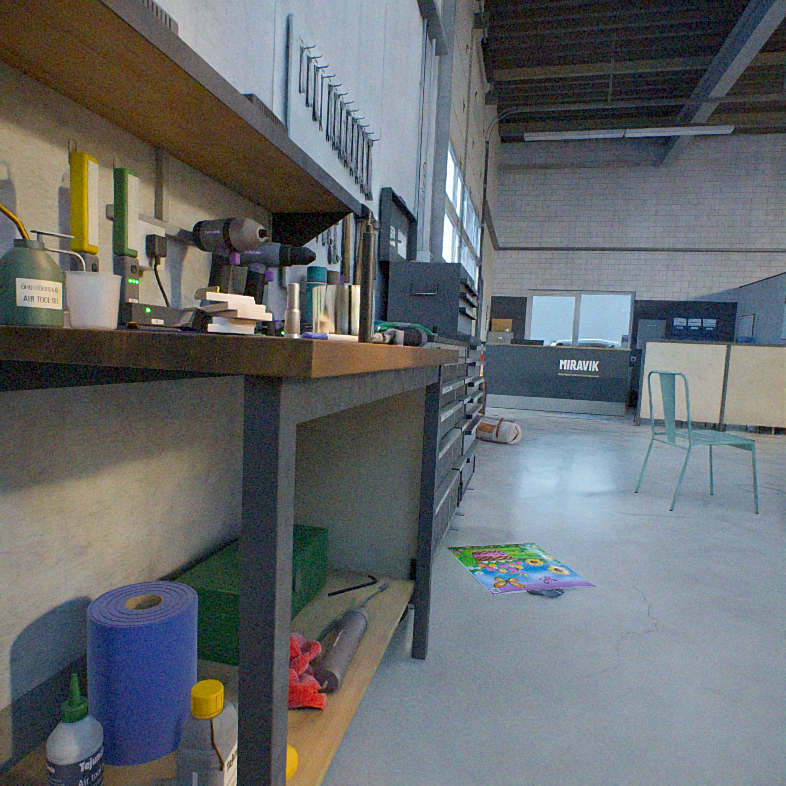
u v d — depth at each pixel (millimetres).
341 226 2134
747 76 7828
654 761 1222
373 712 1346
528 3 6379
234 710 723
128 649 837
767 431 7621
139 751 857
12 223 820
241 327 658
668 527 2971
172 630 869
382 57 2614
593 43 7240
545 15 6601
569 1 6292
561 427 7003
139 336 533
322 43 1906
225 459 1466
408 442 1645
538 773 1172
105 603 905
